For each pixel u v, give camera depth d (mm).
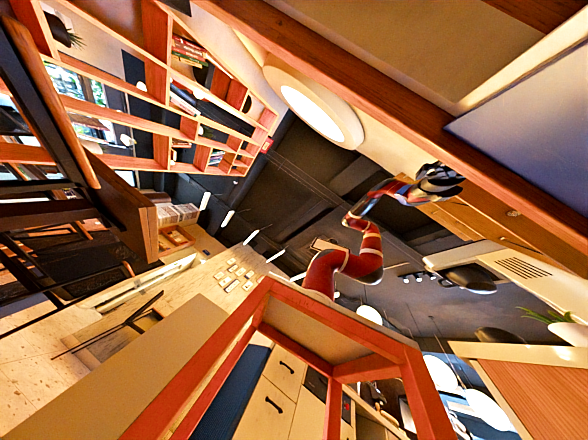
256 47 974
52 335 1442
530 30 123
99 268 897
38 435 510
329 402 334
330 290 455
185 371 160
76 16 620
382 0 147
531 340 2259
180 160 3957
